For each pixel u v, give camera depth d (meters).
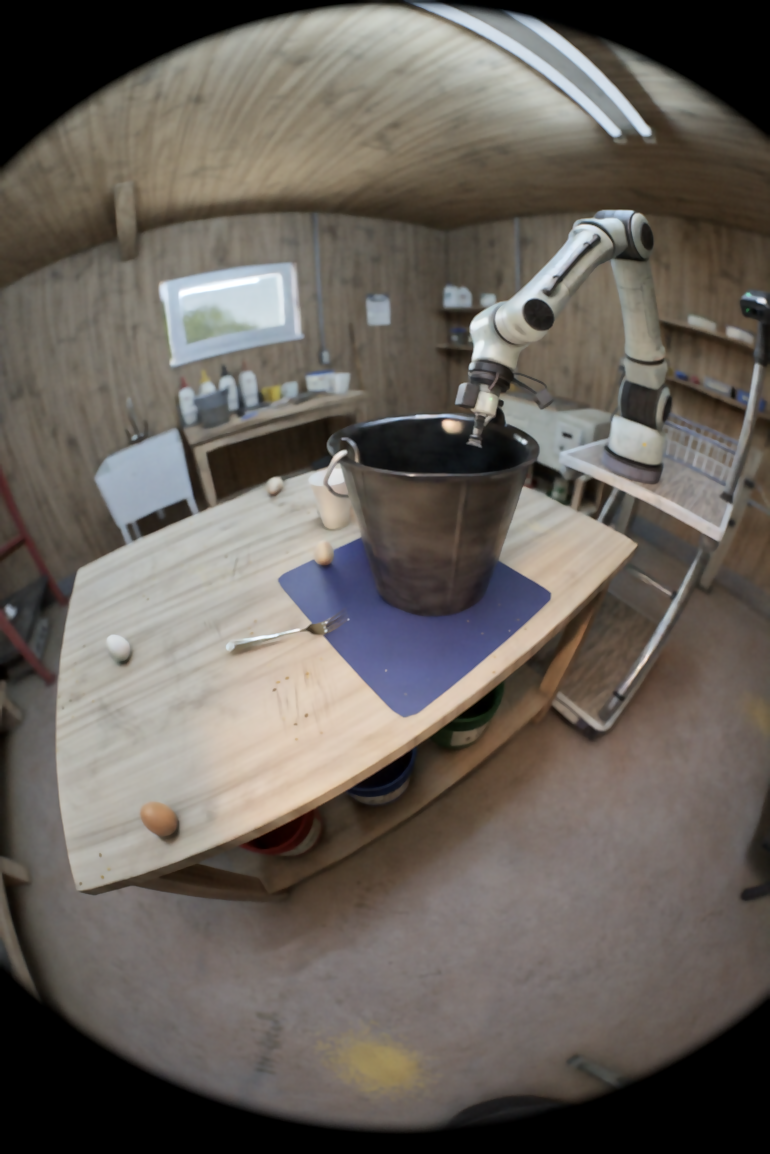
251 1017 0.309
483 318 0.417
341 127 0.591
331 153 0.814
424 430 0.618
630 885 0.642
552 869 0.766
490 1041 0.267
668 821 0.788
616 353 1.799
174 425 1.976
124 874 0.210
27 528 1.481
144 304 1.376
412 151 0.846
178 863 0.252
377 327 2.496
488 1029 0.312
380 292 2.317
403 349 2.752
